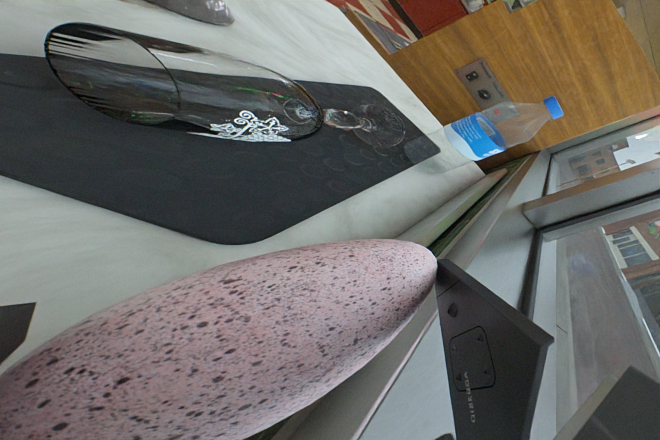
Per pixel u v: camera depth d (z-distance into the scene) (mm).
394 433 68
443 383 88
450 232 195
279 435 67
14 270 70
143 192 94
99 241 83
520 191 314
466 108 634
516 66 580
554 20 528
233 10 168
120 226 88
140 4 125
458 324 69
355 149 198
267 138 122
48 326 70
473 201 260
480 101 623
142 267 88
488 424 50
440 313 79
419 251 78
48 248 75
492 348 54
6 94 80
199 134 108
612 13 527
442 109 632
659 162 263
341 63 242
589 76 603
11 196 74
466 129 237
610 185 258
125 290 83
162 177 100
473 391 57
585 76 603
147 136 102
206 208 107
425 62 563
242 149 130
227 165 121
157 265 91
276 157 143
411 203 230
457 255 155
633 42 563
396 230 198
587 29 542
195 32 141
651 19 2207
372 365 84
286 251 60
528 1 3002
